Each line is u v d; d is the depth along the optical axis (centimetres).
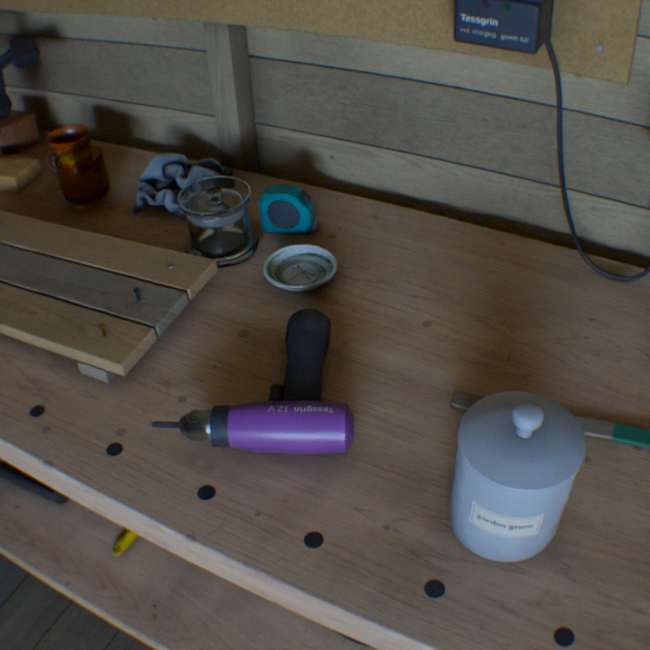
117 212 109.7
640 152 89.6
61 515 142.8
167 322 84.6
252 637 121.8
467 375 79.9
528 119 94.8
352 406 77.0
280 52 106.6
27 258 94.5
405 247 99.2
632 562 60.5
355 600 59.5
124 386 80.4
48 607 151.3
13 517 142.2
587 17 76.2
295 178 121.0
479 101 96.6
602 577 59.6
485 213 107.5
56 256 94.7
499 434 57.3
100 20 118.8
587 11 75.7
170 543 67.4
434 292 91.4
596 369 79.7
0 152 129.9
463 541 62.7
